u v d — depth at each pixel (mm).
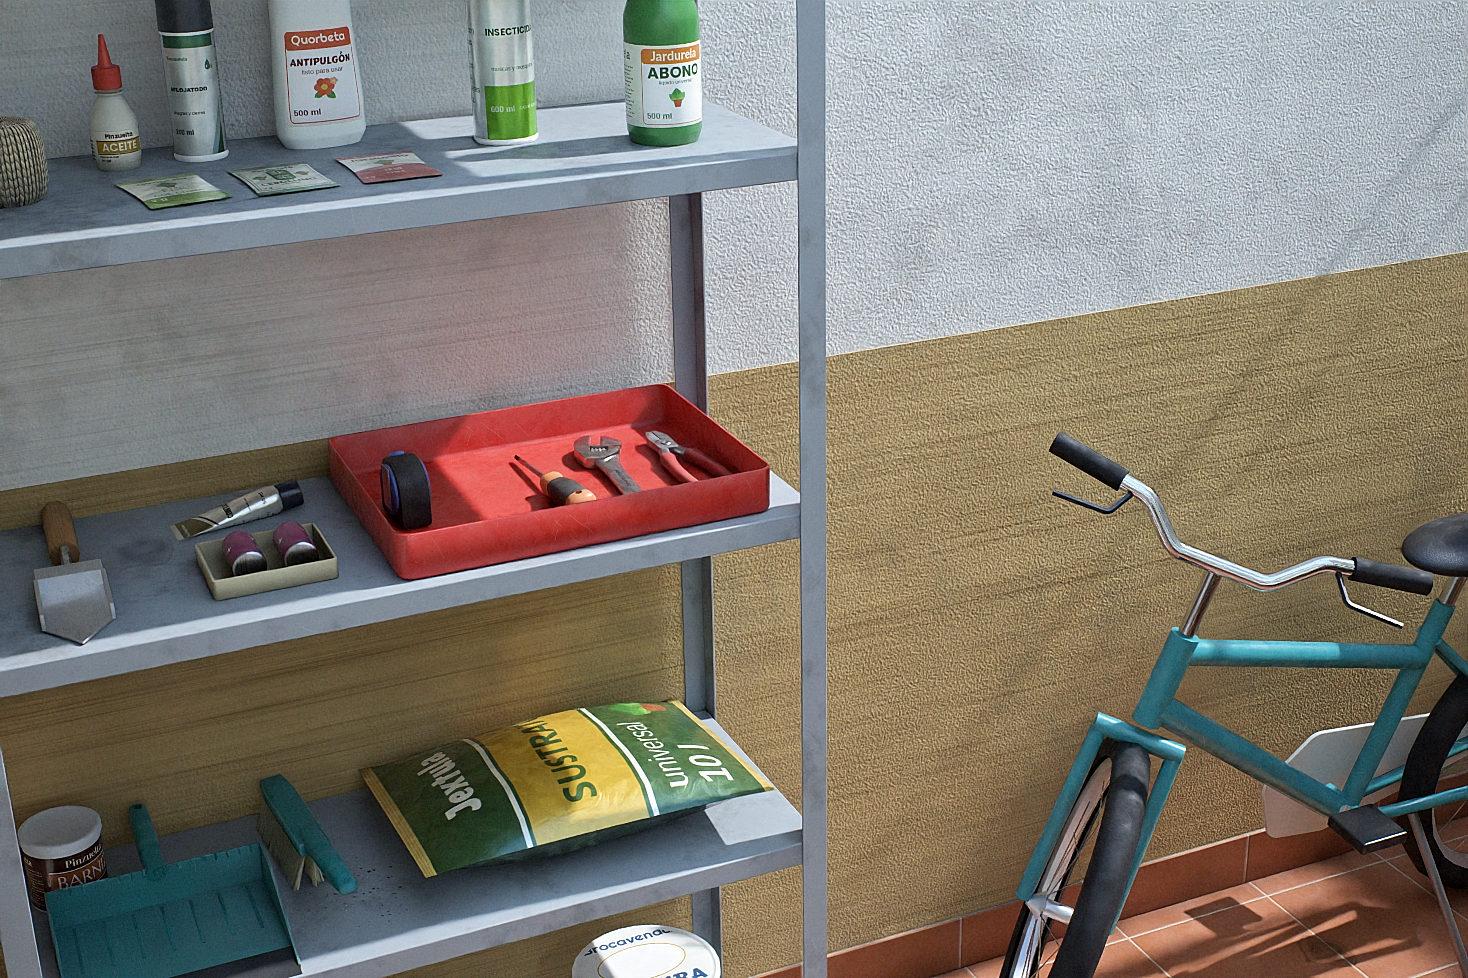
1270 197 2588
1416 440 2846
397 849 2198
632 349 2280
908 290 2407
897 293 2402
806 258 1938
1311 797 2664
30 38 1901
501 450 2219
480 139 1958
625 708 2344
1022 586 2638
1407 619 2966
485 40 1913
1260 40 2496
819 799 2177
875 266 2376
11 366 1999
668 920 2584
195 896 2115
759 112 2244
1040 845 2511
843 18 2247
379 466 2169
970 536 2573
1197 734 2496
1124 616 2731
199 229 1689
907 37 2289
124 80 1950
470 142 1968
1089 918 2286
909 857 2720
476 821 2097
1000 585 2622
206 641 1820
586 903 2100
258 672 2224
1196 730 2491
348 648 2259
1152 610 2749
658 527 1997
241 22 1977
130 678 2163
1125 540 2685
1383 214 2677
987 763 2720
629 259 2240
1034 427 2556
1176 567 2740
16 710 2123
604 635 2395
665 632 2430
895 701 2616
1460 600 3000
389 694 2301
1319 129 2583
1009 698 2696
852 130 2301
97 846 2100
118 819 2215
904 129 2329
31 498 2051
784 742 2563
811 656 2106
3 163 1728
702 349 2286
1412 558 2555
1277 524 2791
